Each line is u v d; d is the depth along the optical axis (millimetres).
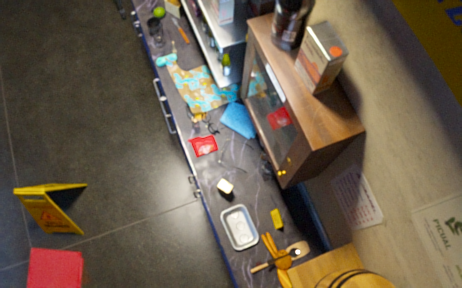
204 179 1776
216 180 1776
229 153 1824
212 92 1925
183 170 2720
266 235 1693
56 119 2835
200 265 2492
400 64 754
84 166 2710
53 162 2713
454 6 529
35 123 2819
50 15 3192
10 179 2657
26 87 2929
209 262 2501
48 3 3242
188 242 2544
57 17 3183
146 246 2526
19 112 2850
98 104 2887
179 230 2571
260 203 1743
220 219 1713
